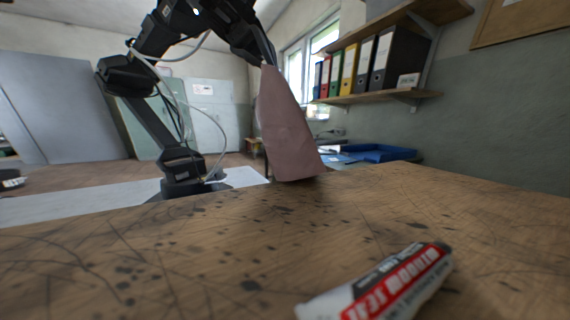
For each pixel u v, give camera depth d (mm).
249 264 114
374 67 783
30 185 1837
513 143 653
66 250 123
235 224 156
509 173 675
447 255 105
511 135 654
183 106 2864
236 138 3543
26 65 2149
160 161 383
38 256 117
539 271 114
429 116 879
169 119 2841
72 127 2536
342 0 1221
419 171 330
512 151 659
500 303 93
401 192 233
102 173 2251
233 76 3463
